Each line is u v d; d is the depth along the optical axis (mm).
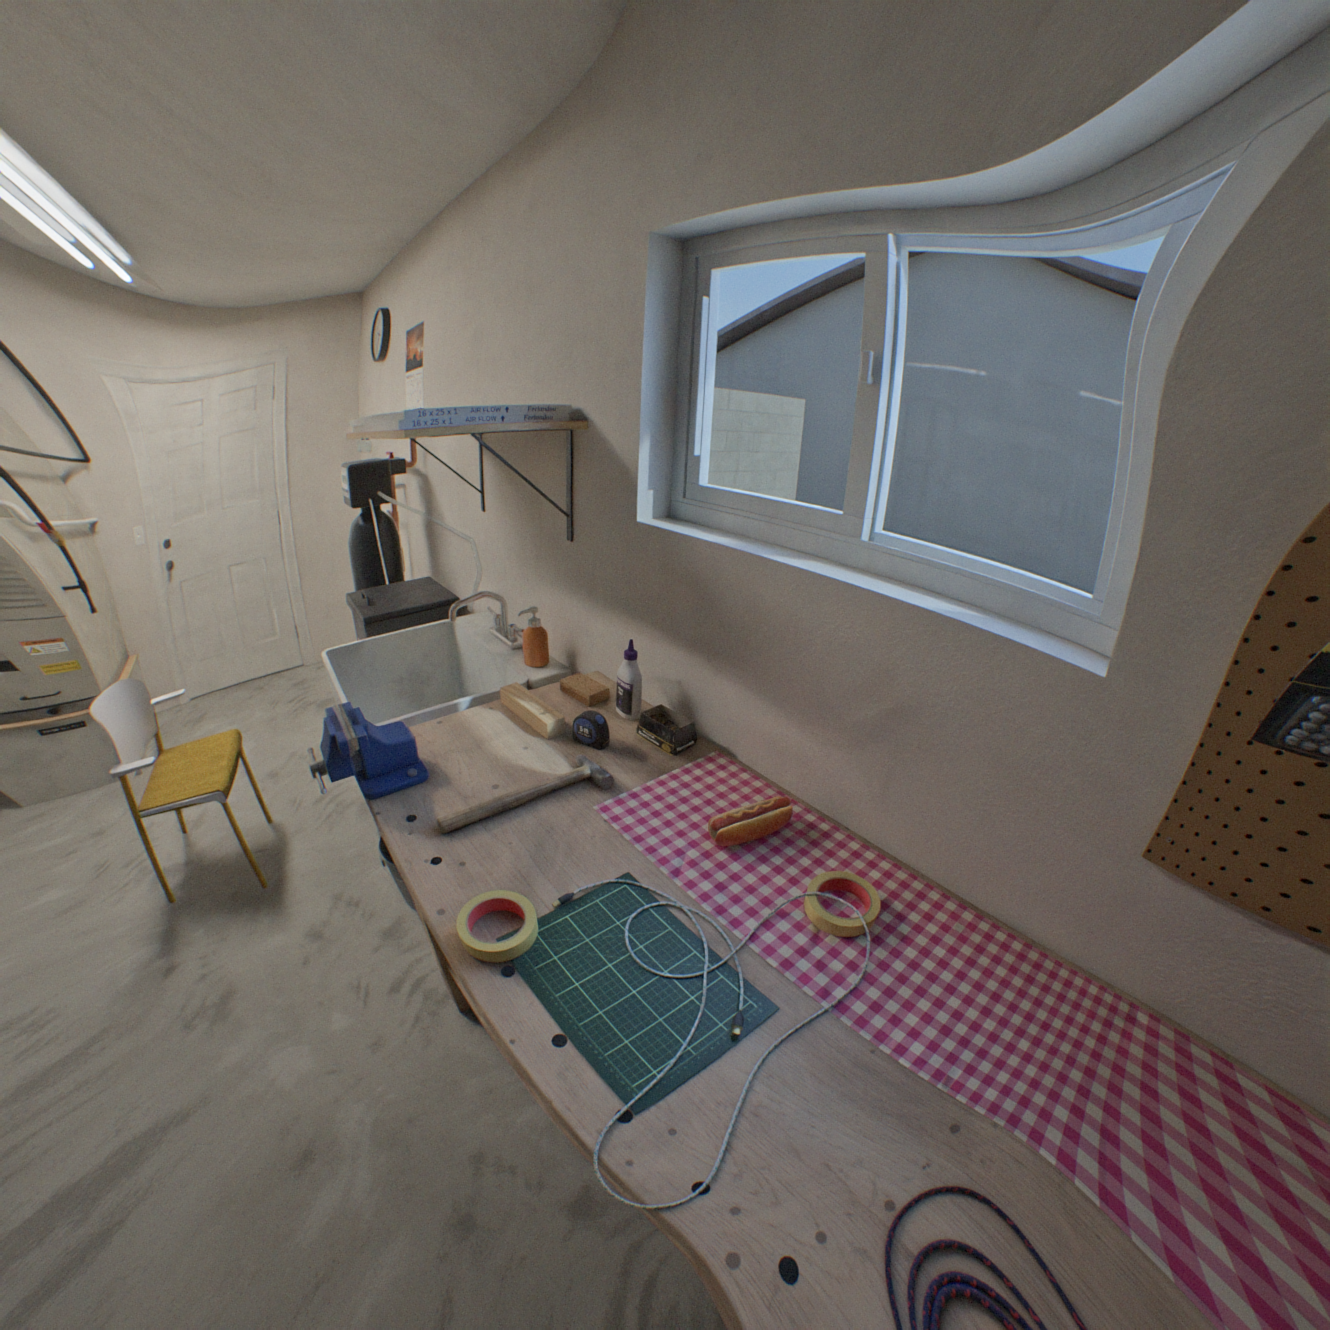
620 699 1205
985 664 671
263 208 1268
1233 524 376
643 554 1165
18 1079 995
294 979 1376
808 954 683
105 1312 754
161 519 2315
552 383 1263
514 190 1174
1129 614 504
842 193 592
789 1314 296
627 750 1105
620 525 1200
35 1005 1112
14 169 1270
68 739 1776
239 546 2797
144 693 1521
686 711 1192
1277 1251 356
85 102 1066
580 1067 529
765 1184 398
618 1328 705
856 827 909
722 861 839
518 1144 1057
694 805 959
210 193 1219
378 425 1117
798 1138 450
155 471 2174
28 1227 832
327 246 1643
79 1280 781
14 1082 992
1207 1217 359
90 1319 754
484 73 840
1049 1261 326
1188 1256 342
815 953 684
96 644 1875
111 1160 873
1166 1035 476
